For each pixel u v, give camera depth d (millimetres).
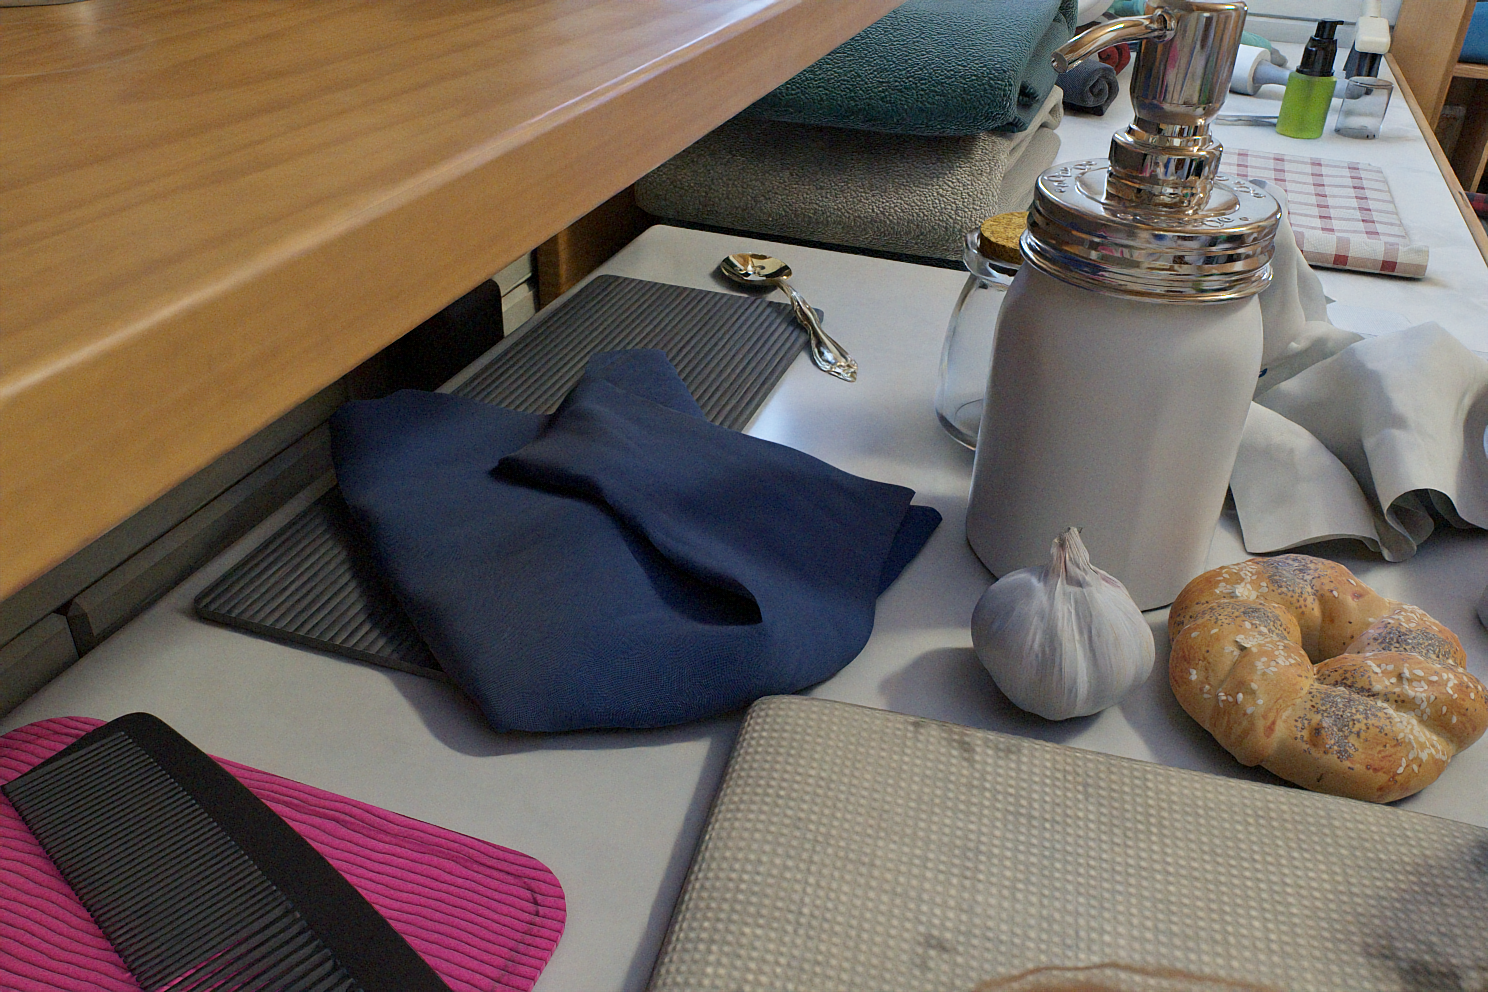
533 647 338
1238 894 286
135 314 148
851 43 691
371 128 222
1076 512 374
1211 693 337
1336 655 359
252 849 292
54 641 464
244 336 165
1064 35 843
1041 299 362
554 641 339
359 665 361
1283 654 336
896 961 265
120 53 266
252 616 372
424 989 261
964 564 418
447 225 207
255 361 168
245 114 227
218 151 206
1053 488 375
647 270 643
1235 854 296
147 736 323
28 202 181
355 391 607
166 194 186
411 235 197
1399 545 432
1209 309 345
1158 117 340
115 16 300
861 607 372
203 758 317
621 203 826
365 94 243
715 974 258
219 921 275
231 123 221
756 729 324
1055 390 361
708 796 320
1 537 134
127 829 297
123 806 303
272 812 302
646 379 497
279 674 356
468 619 349
